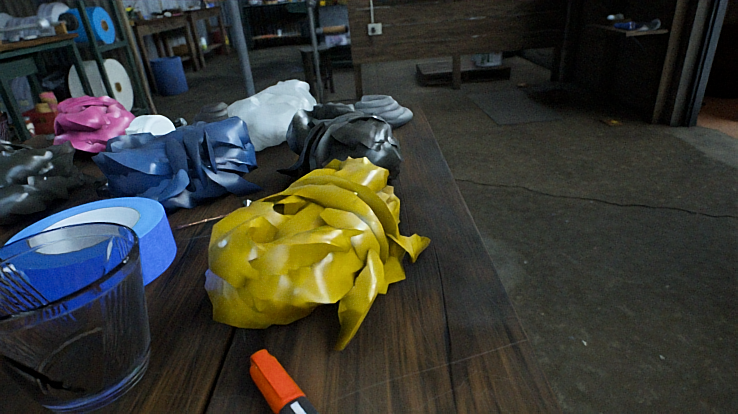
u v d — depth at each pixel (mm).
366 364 257
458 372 246
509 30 4113
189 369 265
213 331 294
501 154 2717
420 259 349
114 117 636
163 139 468
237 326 276
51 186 464
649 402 1118
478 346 262
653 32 2733
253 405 238
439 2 3999
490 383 238
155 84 5525
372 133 433
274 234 287
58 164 462
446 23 4080
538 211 2043
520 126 3172
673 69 2819
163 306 322
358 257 282
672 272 1570
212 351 277
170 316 311
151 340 291
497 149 2799
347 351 267
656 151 2561
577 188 2220
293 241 256
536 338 1343
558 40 4158
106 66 3712
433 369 250
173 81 5246
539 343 1324
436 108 3794
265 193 489
